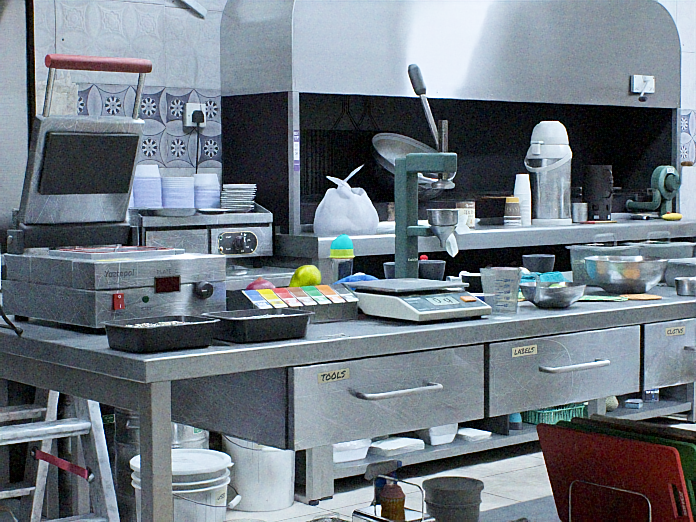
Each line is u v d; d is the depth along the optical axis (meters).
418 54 5.250
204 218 4.716
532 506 3.886
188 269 2.651
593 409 4.101
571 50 5.827
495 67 5.530
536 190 5.654
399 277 3.140
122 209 2.913
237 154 5.146
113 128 2.809
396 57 5.176
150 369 2.207
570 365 2.885
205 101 5.174
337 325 2.676
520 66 5.629
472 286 3.156
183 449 4.073
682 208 7.145
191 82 5.128
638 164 6.528
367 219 4.929
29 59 4.687
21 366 2.604
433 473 5.301
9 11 4.633
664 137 6.404
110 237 2.907
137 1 4.914
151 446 2.253
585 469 3.525
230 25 5.143
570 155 5.642
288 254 4.894
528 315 2.843
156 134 4.994
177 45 5.080
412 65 3.145
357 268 5.663
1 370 2.672
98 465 3.518
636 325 3.027
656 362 3.077
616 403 6.062
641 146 6.509
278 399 2.430
